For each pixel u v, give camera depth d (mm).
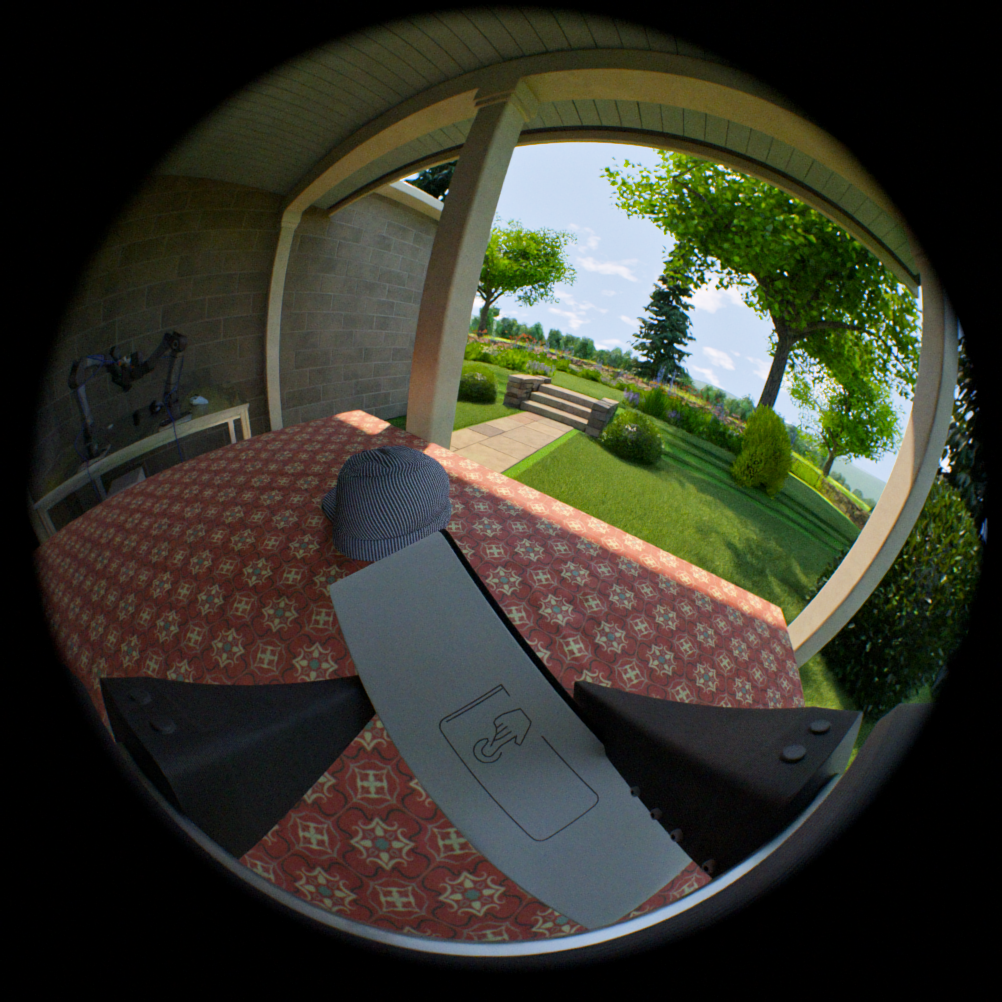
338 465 482
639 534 2070
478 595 80
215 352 1104
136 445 374
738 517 3105
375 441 611
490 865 62
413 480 322
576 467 3075
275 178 520
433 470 356
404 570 83
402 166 810
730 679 222
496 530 423
